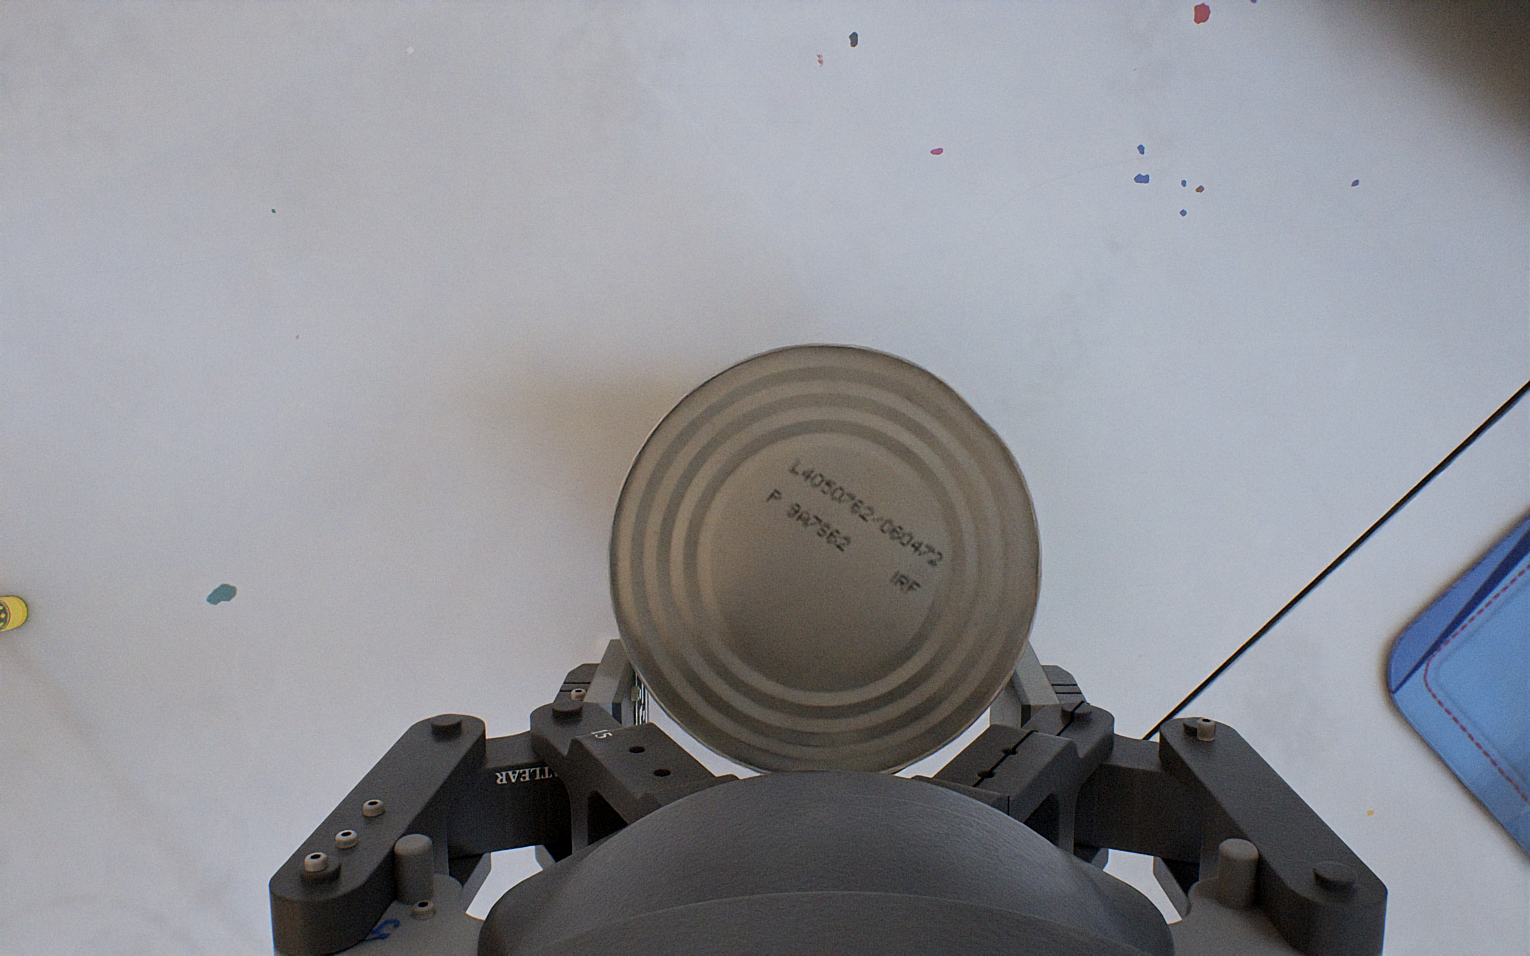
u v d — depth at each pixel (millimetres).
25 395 338
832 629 236
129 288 338
